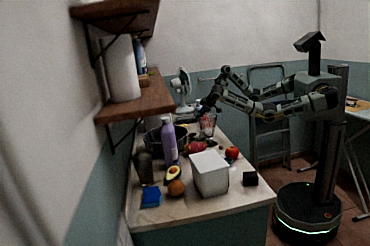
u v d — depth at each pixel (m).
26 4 0.301
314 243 1.354
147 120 1.488
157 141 1.347
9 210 0.208
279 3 1.951
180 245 0.793
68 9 0.491
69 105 0.441
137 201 0.846
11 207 0.213
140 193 0.895
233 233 0.812
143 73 1.160
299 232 1.367
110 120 0.600
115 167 0.757
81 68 0.553
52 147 0.338
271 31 2.032
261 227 0.826
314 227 1.302
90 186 0.477
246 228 0.813
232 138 2.346
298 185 1.708
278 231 1.538
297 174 2.259
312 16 2.033
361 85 1.706
